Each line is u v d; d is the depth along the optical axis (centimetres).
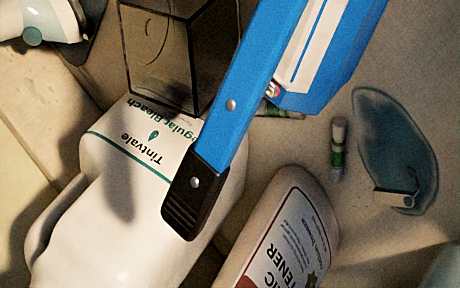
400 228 53.4
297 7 30.9
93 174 54.0
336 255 59.6
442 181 48.6
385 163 51.1
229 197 58.6
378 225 54.7
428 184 49.5
